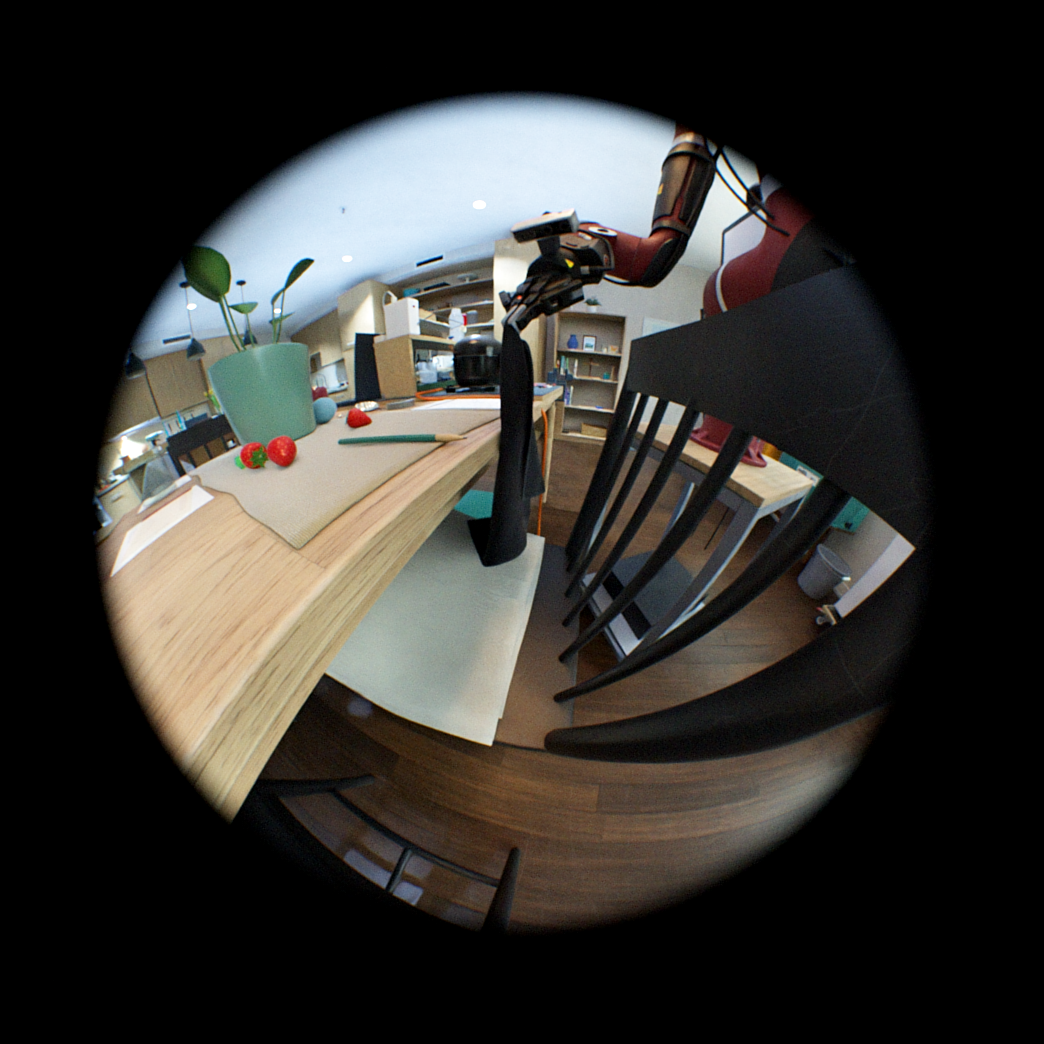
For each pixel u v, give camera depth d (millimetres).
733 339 80
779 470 318
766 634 622
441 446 193
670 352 162
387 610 300
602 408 2479
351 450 192
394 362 525
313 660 59
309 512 99
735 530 246
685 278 1443
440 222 1076
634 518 209
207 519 94
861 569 504
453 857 185
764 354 59
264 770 208
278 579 64
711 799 230
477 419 279
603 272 206
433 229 1163
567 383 2608
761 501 202
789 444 52
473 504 1153
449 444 198
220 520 94
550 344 2397
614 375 2389
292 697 80
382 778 329
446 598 354
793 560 51
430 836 223
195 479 194
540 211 1000
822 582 631
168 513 95
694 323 118
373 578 94
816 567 679
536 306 200
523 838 240
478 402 423
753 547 1108
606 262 197
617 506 274
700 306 1578
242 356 145
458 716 219
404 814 260
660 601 594
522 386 234
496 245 1377
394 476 142
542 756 430
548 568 458
